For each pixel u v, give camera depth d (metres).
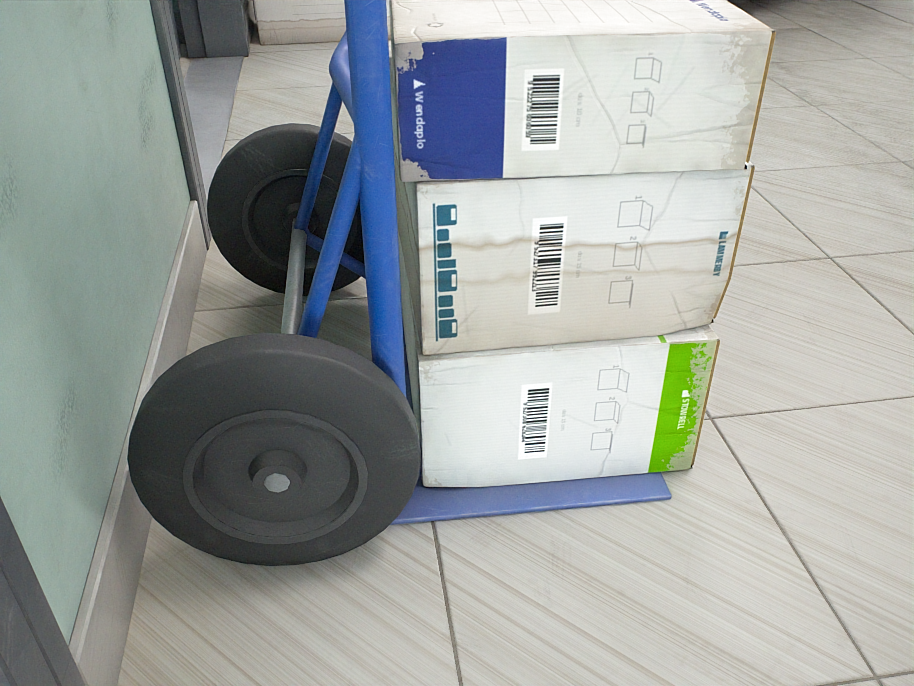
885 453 0.803
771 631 0.635
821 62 1.920
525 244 0.625
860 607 0.653
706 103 0.572
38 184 0.559
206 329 0.992
